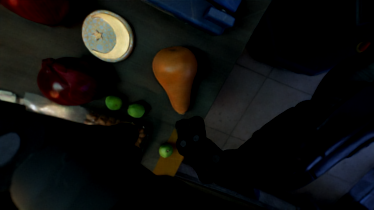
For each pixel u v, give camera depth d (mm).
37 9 226
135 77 317
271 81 1107
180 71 247
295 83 1114
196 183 992
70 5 254
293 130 108
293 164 101
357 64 115
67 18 286
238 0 205
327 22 774
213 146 124
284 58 817
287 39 789
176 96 283
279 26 773
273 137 164
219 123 1197
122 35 282
